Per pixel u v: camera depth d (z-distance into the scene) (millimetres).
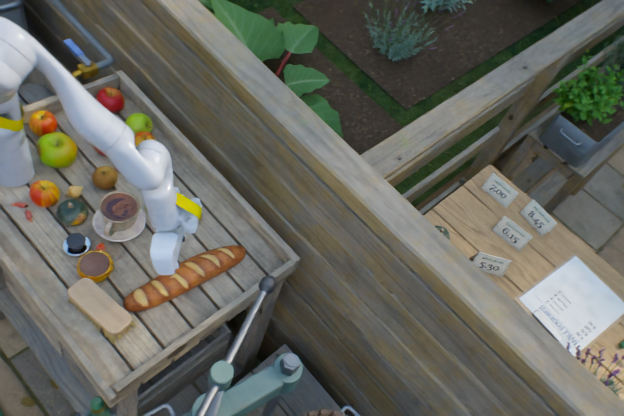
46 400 2171
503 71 2173
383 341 1683
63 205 1596
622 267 3152
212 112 1762
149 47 1847
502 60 4026
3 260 1498
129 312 1524
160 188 1315
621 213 3375
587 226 3264
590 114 2514
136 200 1620
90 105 1154
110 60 1888
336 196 1526
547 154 2714
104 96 1811
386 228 1412
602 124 2630
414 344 1580
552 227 2033
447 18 4137
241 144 1729
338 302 1759
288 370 1339
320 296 1818
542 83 2569
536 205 2036
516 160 2833
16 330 2096
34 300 1459
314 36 3380
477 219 2022
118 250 1612
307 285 1844
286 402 1918
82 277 1533
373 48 3785
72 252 1568
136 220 1664
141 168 1222
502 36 4168
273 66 3477
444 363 1525
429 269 1371
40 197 1585
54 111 1805
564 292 1927
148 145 1263
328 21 3828
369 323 1691
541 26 4346
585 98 2447
